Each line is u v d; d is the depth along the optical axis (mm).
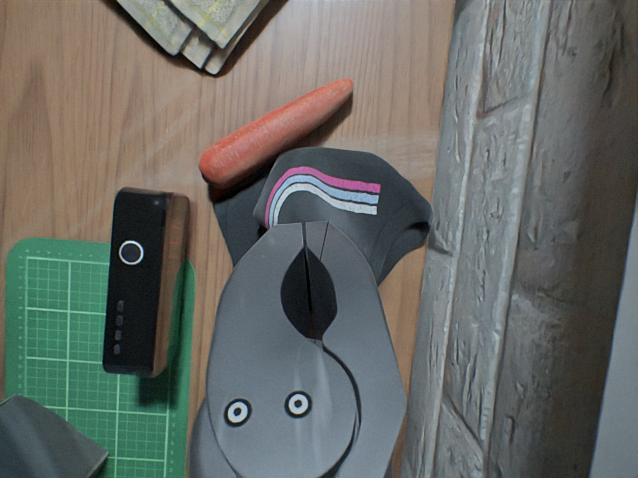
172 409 365
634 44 152
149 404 364
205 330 360
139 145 341
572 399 170
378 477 94
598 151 166
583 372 164
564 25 198
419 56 339
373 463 96
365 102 342
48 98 335
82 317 353
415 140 347
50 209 345
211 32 309
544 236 200
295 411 106
